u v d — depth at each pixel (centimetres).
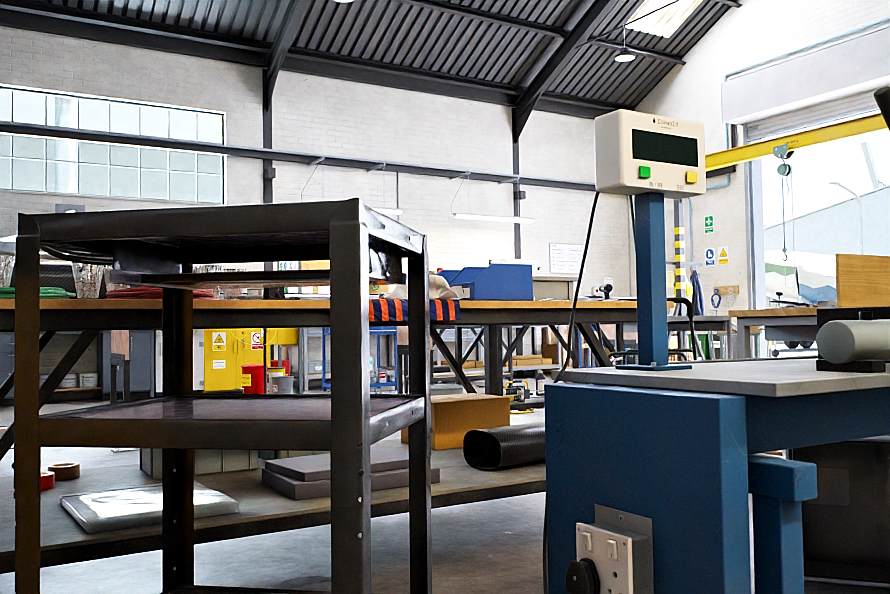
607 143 146.1
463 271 278.4
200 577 273.9
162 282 179.1
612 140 145.0
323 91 1208.2
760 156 1053.1
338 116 1219.3
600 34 1306.2
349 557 136.8
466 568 279.2
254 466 299.6
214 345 1061.9
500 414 357.2
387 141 1261.0
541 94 1337.1
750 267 1273.2
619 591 123.6
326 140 1207.5
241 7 1075.1
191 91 1106.4
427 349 190.3
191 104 1105.7
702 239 1369.8
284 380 998.1
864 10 1126.3
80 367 1020.2
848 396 138.3
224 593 196.8
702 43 1372.1
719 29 1341.5
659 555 122.9
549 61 1304.9
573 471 140.2
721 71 1337.5
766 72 1201.8
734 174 1313.9
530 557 291.2
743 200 1298.6
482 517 353.6
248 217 142.6
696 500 116.8
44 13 988.6
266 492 256.4
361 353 138.1
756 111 1216.6
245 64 1146.9
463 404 346.7
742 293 1299.3
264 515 224.7
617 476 130.8
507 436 288.5
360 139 1236.9
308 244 199.2
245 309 224.1
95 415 160.6
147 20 1055.6
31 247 149.9
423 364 193.7
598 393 134.8
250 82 1150.2
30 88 1006.2
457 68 1290.3
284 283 188.3
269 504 238.6
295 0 1064.1
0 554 191.2
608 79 1415.4
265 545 313.3
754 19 1282.4
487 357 400.6
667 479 121.6
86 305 200.0
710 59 1357.3
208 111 1124.6
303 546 311.0
